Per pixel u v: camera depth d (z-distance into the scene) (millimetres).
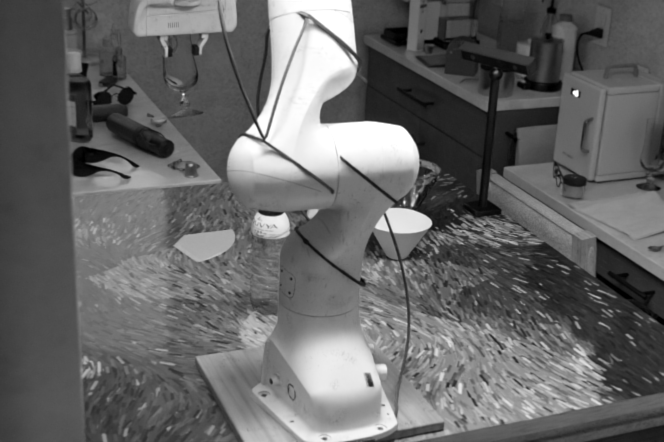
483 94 3183
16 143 835
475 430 1515
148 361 1646
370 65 3887
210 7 2022
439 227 2193
